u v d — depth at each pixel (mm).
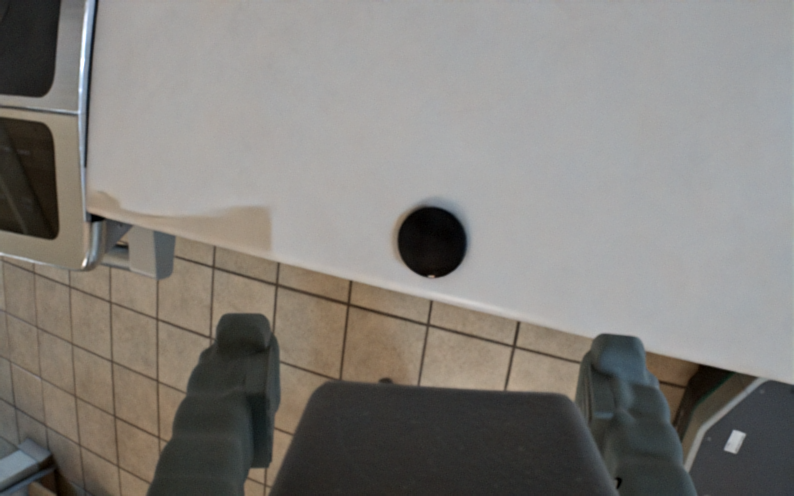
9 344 2046
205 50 401
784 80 274
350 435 57
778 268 292
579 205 328
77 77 439
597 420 135
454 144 349
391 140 363
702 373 1101
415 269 365
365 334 1444
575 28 311
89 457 1973
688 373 1176
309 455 53
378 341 1435
